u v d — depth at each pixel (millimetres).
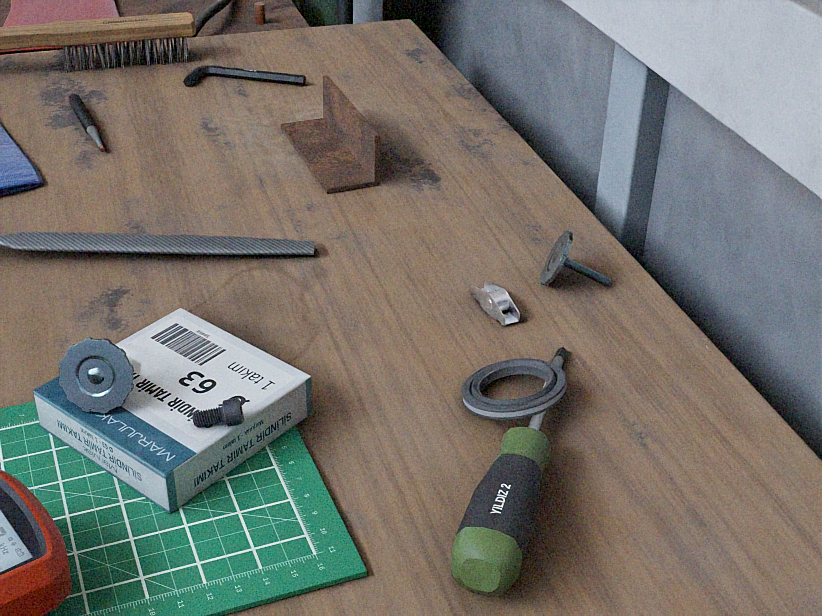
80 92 957
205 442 534
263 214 783
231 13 1255
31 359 635
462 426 594
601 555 517
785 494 554
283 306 686
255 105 941
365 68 1016
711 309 802
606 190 885
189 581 494
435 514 538
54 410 558
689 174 803
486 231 769
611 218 884
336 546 514
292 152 867
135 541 513
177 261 728
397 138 892
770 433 594
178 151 864
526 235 766
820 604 495
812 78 549
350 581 501
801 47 554
